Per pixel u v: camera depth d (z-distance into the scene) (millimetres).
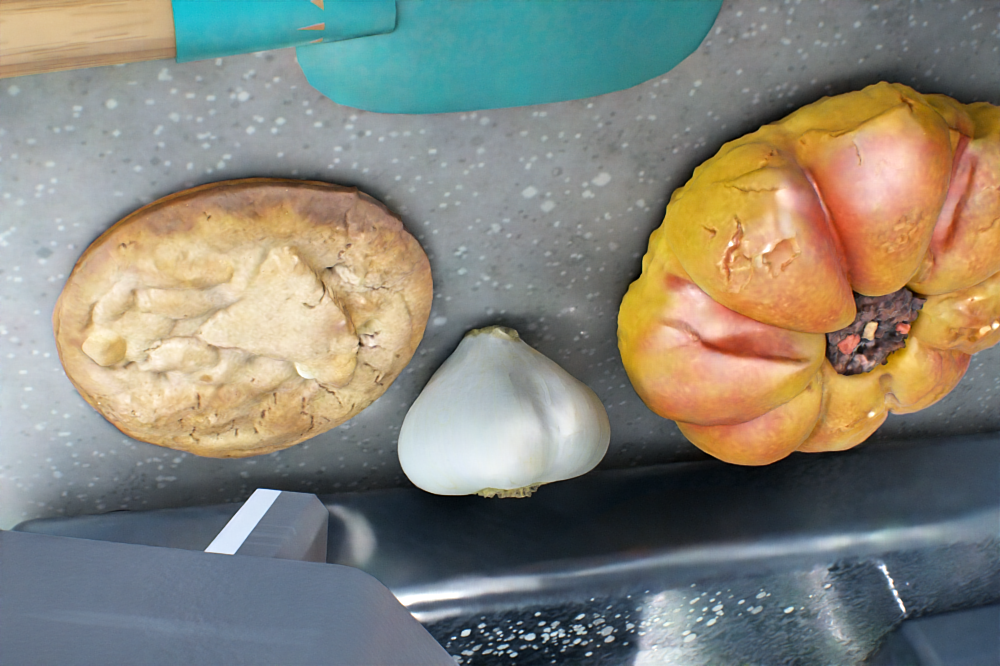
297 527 142
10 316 258
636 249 300
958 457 379
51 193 240
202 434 288
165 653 78
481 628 312
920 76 286
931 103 279
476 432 277
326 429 302
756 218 260
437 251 281
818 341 293
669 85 266
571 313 309
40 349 267
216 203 246
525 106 259
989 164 278
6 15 201
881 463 369
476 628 311
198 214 246
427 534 312
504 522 320
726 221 263
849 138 261
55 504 303
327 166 255
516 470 278
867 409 310
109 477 302
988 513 365
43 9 203
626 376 333
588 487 336
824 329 275
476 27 230
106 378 268
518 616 313
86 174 239
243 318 264
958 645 383
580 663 342
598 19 237
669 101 270
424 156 261
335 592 89
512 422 276
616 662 348
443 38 230
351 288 270
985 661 380
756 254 261
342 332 272
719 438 313
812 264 262
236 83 235
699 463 353
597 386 333
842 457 367
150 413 277
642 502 336
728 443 312
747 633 360
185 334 266
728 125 280
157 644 79
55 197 240
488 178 270
